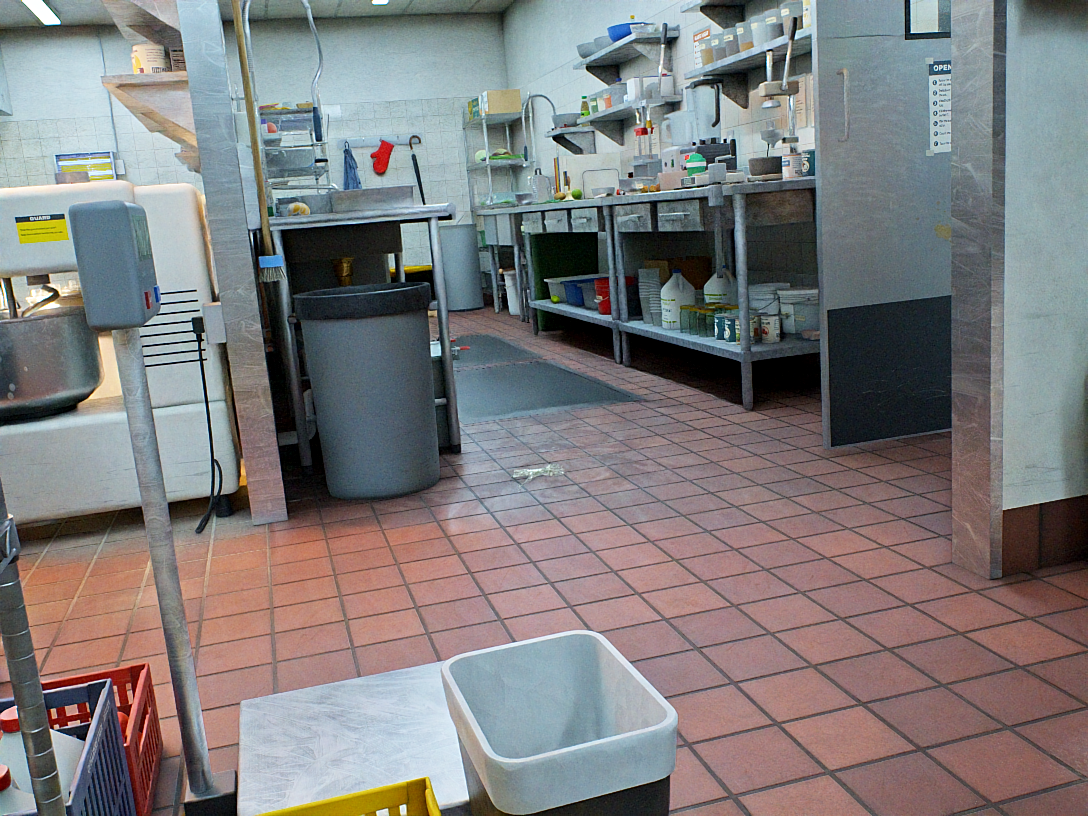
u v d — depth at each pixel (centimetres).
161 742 175.4
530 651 132.6
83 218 123.4
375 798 128.7
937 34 314.7
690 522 275.0
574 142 751.3
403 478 324.7
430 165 965.2
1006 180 203.5
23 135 867.2
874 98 313.0
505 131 979.2
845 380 326.9
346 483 324.9
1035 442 216.6
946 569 227.1
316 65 922.1
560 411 440.3
